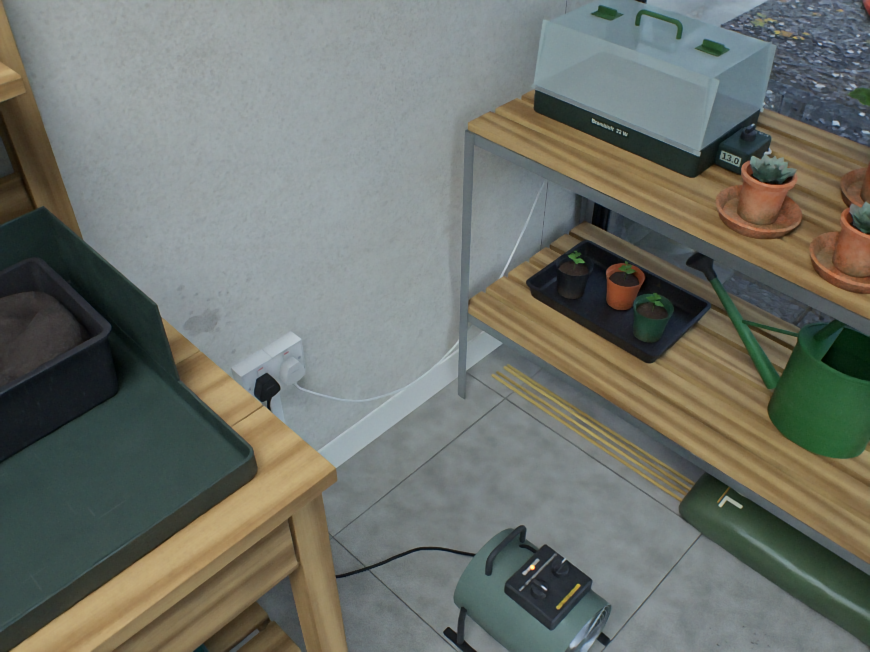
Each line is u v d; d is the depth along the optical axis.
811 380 1.511
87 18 1.014
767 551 1.667
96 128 1.097
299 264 1.530
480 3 1.547
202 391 0.949
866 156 1.517
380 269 1.722
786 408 1.592
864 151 1.532
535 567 1.470
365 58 1.399
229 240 1.373
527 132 1.577
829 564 1.629
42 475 0.851
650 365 1.774
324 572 1.001
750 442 1.610
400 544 1.803
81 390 0.892
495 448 2.009
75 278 1.022
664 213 1.371
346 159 1.486
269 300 1.516
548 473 1.951
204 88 1.192
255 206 1.379
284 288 1.531
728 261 1.325
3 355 0.888
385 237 1.682
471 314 1.925
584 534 1.822
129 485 0.842
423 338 1.981
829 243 1.287
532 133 1.574
